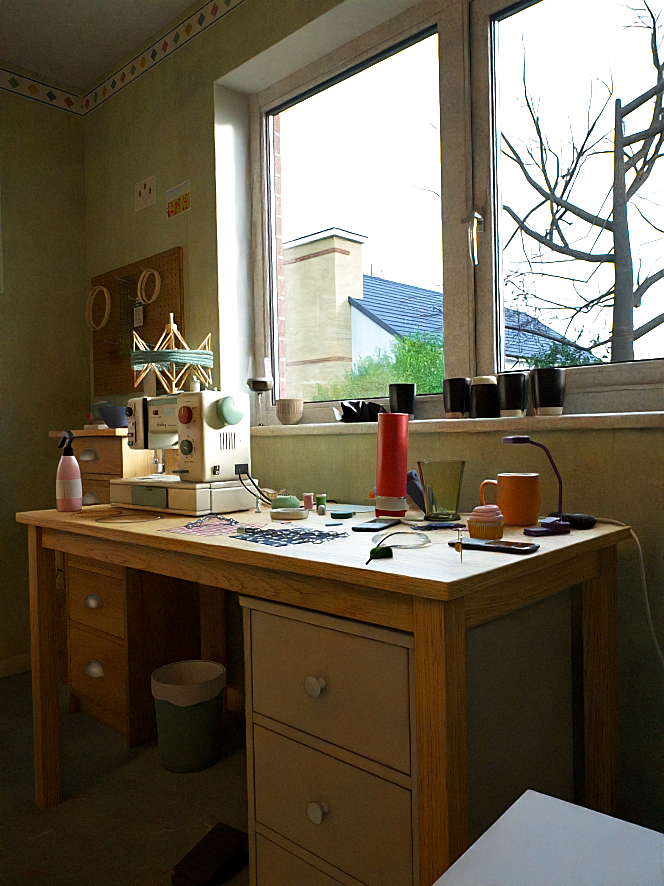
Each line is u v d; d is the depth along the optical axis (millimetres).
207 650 2061
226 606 2302
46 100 2795
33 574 1690
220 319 2293
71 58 2671
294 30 2008
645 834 709
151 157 2553
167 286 2465
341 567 936
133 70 2625
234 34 2199
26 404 2728
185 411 1543
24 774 1873
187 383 2428
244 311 2368
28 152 2741
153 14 2404
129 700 2015
